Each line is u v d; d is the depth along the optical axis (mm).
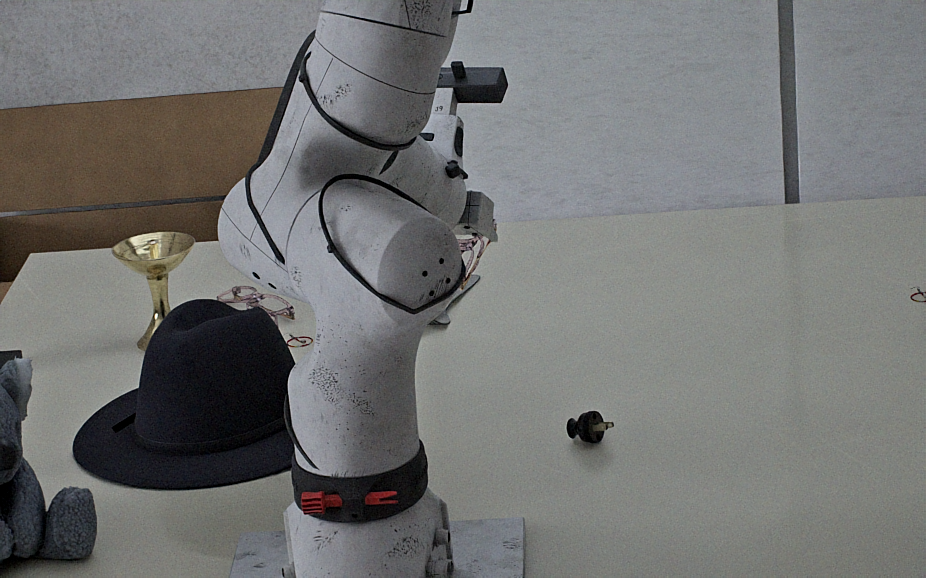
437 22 1955
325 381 1985
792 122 3191
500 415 2513
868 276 2818
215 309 2543
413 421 2040
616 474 2351
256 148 3824
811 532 2195
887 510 2225
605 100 3158
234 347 2458
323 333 1959
